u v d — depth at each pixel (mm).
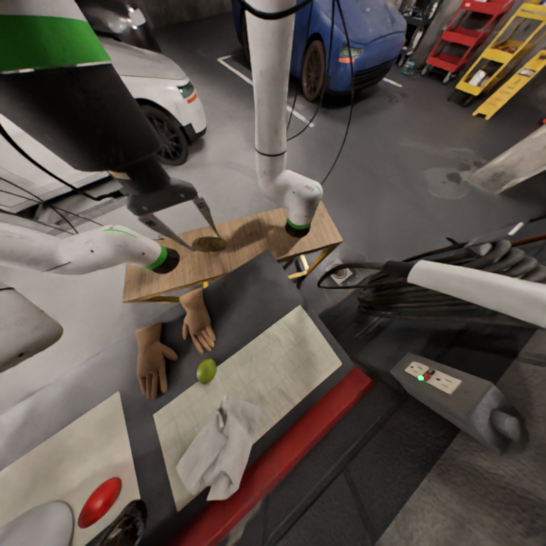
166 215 1731
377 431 247
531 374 195
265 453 335
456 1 2441
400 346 378
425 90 2704
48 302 1369
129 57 1411
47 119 88
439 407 203
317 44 2058
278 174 448
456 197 1725
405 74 2972
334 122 2382
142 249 460
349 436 268
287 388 385
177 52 3771
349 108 2533
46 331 221
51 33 74
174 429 360
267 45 235
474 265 258
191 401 379
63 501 320
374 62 2051
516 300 117
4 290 200
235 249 634
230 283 498
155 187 157
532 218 1560
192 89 1681
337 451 259
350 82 2146
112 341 1229
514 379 200
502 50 2112
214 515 283
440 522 147
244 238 654
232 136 2305
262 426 358
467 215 1624
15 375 1154
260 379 394
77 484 329
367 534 167
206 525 276
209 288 493
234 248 636
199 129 1892
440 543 138
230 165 2043
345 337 602
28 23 68
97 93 93
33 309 219
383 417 260
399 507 169
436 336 337
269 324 446
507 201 1684
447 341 309
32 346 206
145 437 356
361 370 389
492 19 2118
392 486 186
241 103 2692
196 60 3534
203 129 1931
